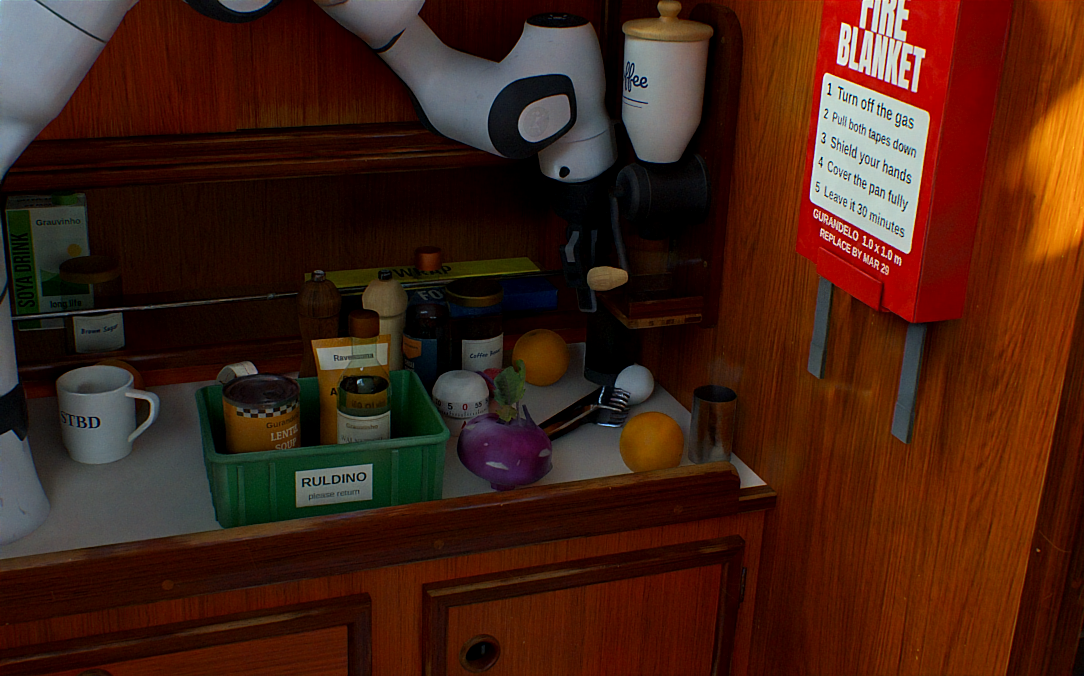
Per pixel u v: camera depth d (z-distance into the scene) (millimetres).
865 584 1355
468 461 1442
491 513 1385
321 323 1640
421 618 1427
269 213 1959
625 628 1507
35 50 1198
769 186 1453
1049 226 1064
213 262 1957
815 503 1429
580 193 1626
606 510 1432
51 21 1194
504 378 1429
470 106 1524
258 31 1601
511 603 1443
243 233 1956
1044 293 1076
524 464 1432
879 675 1348
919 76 1114
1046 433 1090
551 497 1403
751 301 1514
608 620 1495
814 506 1431
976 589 1192
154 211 1903
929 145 1111
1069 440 1051
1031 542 1104
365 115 1681
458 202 2050
